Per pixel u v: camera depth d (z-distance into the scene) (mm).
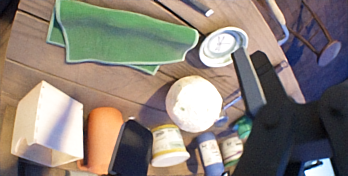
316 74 2319
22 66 285
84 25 249
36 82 328
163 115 541
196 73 416
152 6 264
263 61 67
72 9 215
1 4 516
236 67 71
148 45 313
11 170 289
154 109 505
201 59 347
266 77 61
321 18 1369
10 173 283
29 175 376
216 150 684
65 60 307
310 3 1210
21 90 333
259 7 1227
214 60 370
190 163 805
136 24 260
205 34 329
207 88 362
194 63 388
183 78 394
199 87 357
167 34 287
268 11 391
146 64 341
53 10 219
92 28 260
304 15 1327
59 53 291
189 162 804
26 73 301
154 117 540
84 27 254
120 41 294
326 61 1188
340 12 1301
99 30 265
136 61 333
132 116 512
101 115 433
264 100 54
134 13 256
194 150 877
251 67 64
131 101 457
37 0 201
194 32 298
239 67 70
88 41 278
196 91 356
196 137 735
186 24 307
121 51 310
